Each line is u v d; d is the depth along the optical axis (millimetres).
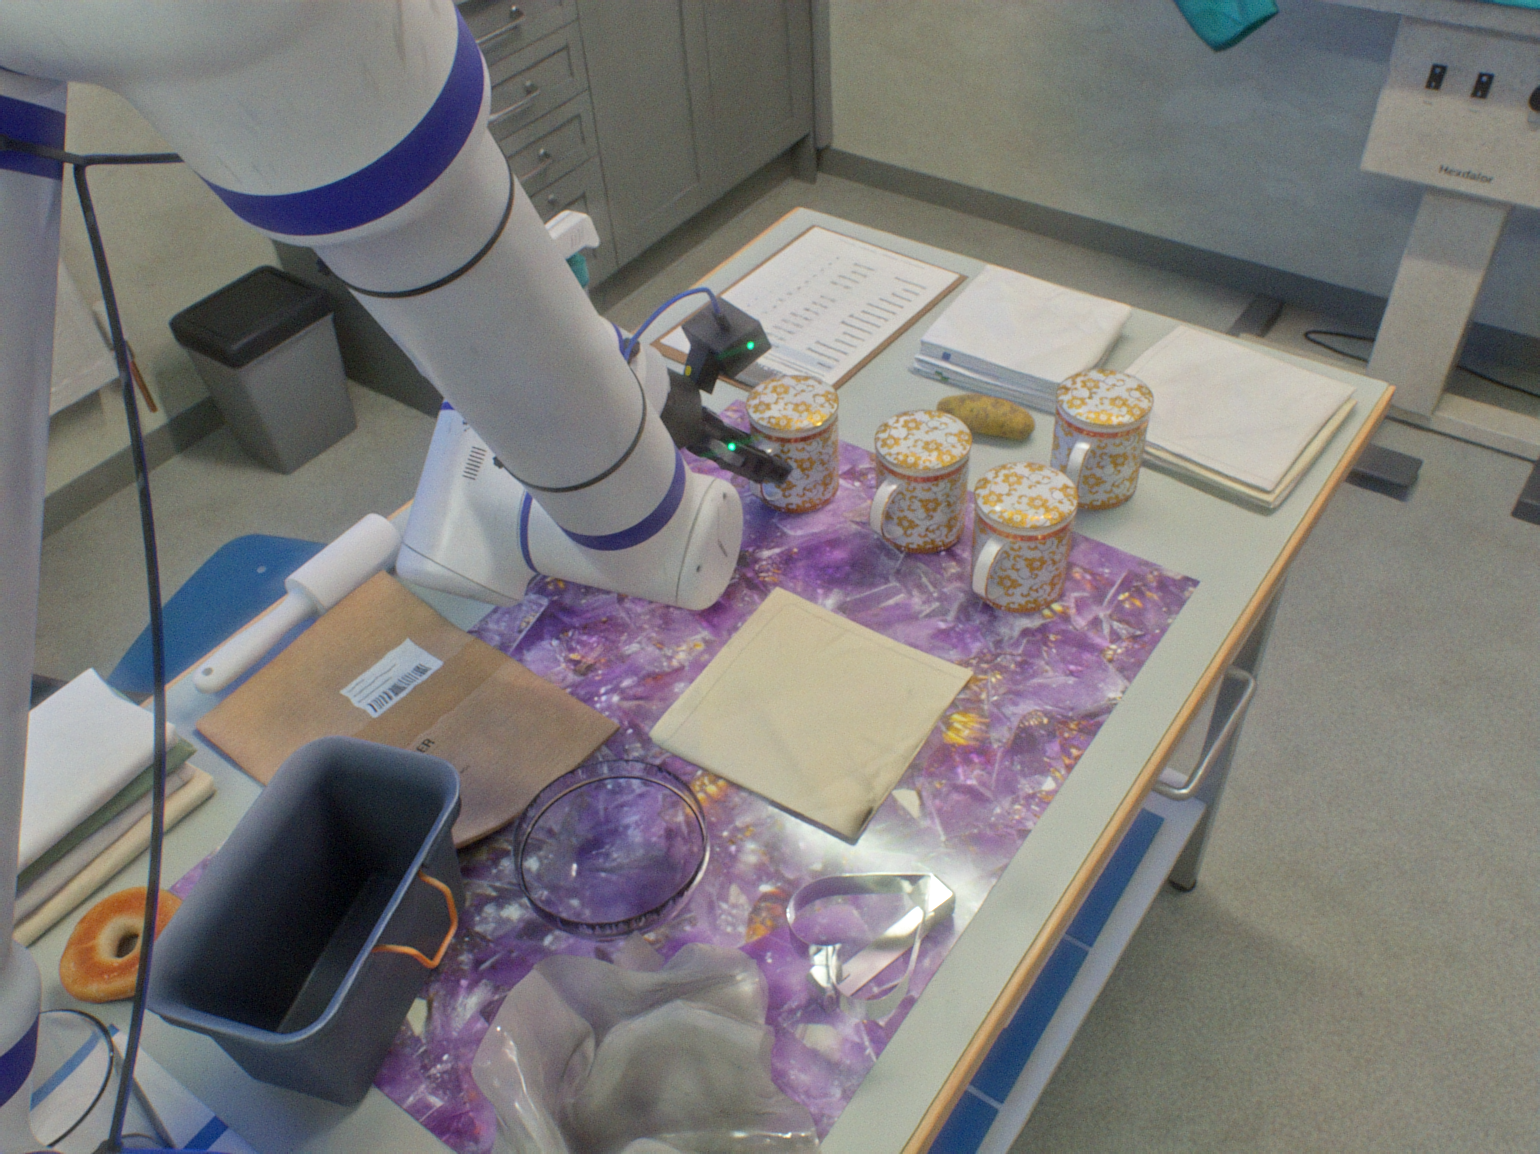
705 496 940
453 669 1147
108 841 1008
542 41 2582
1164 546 1216
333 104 490
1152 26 2842
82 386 2536
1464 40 2125
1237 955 1894
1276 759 2133
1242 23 2206
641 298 3220
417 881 882
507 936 963
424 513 990
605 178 2882
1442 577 2400
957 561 1215
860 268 1580
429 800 919
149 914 633
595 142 2813
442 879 926
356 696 1134
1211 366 1368
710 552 950
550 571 988
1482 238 2378
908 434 1177
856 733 1072
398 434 2884
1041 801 1021
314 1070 826
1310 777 2104
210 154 505
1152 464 1299
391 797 931
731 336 1120
